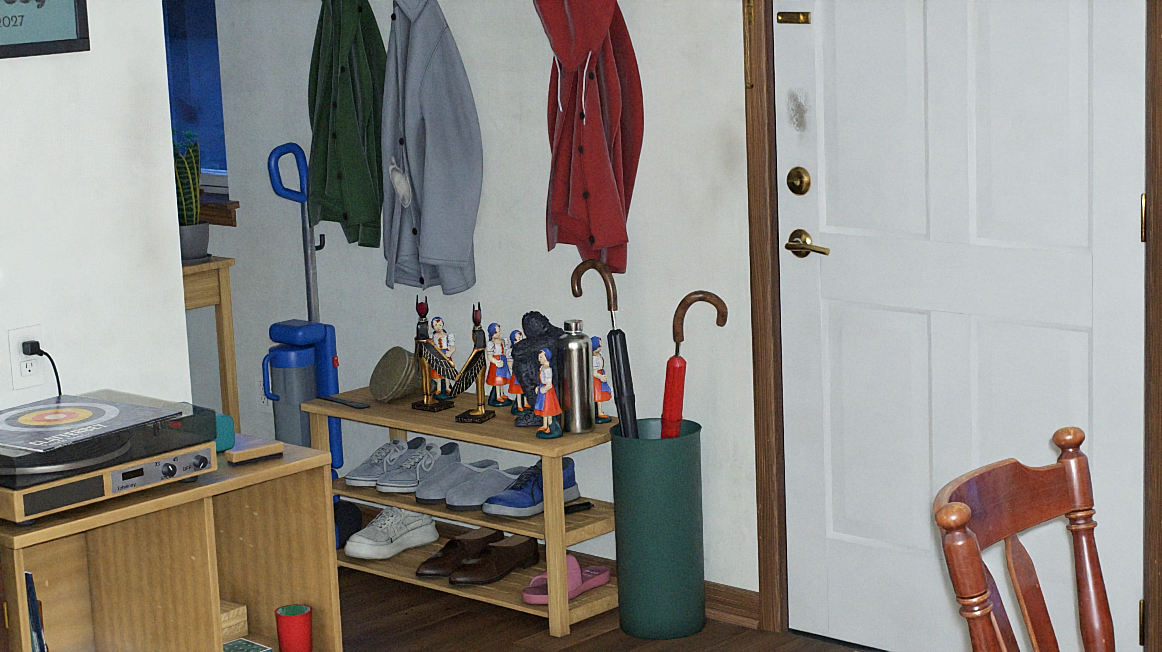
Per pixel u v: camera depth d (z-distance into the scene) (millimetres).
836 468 5043
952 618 4885
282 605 4330
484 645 5214
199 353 6588
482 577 5491
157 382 4394
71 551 4242
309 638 4234
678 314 4971
